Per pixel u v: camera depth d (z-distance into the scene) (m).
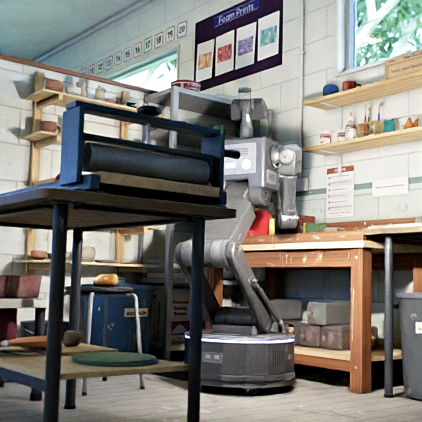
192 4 5.398
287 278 4.329
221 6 5.102
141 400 2.782
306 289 4.194
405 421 2.488
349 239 3.189
